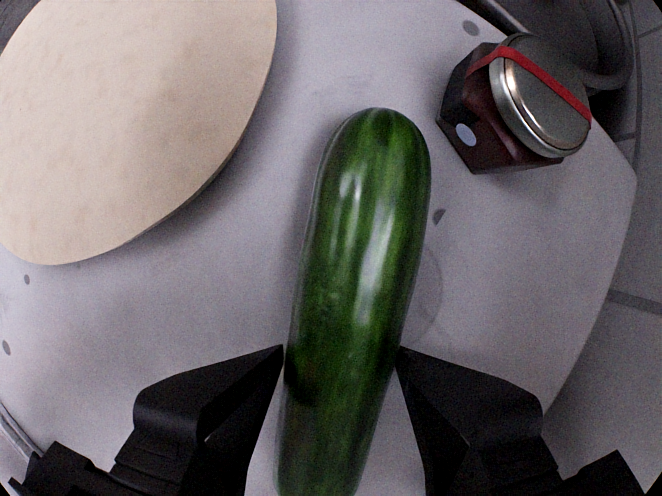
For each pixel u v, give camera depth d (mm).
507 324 162
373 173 102
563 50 270
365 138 105
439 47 147
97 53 118
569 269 163
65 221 123
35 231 121
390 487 166
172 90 125
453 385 80
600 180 162
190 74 126
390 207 103
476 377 84
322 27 141
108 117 122
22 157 117
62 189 122
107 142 123
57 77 116
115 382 146
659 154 228
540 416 58
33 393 141
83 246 125
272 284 149
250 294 149
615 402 190
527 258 160
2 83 109
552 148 97
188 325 147
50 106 117
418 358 112
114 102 122
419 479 167
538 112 93
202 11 123
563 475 194
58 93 117
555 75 93
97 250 126
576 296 166
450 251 155
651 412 138
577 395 244
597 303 169
